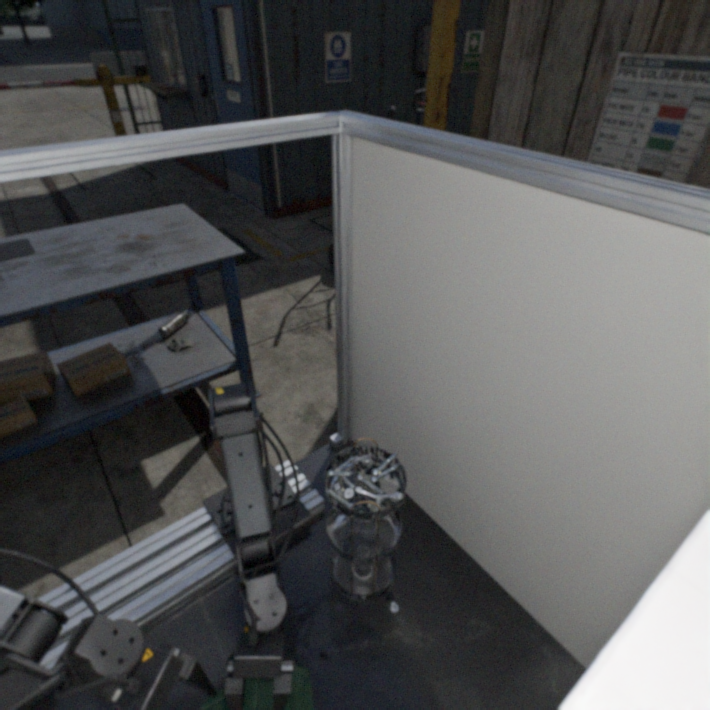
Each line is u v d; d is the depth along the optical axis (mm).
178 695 814
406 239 819
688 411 536
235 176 5175
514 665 855
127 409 2091
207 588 967
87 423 2008
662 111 1460
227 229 4508
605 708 96
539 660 862
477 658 864
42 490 2005
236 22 3989
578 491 712
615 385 598
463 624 912
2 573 1704
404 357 956
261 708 756
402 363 970
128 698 534
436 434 965
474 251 705
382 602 946
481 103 1980
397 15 4487
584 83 1621
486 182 643
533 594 898
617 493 656
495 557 955
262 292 3470
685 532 594
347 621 916
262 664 621
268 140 738
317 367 2725
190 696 813
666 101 1443
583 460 683
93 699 809
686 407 536
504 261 667
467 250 715
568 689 825
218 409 781
